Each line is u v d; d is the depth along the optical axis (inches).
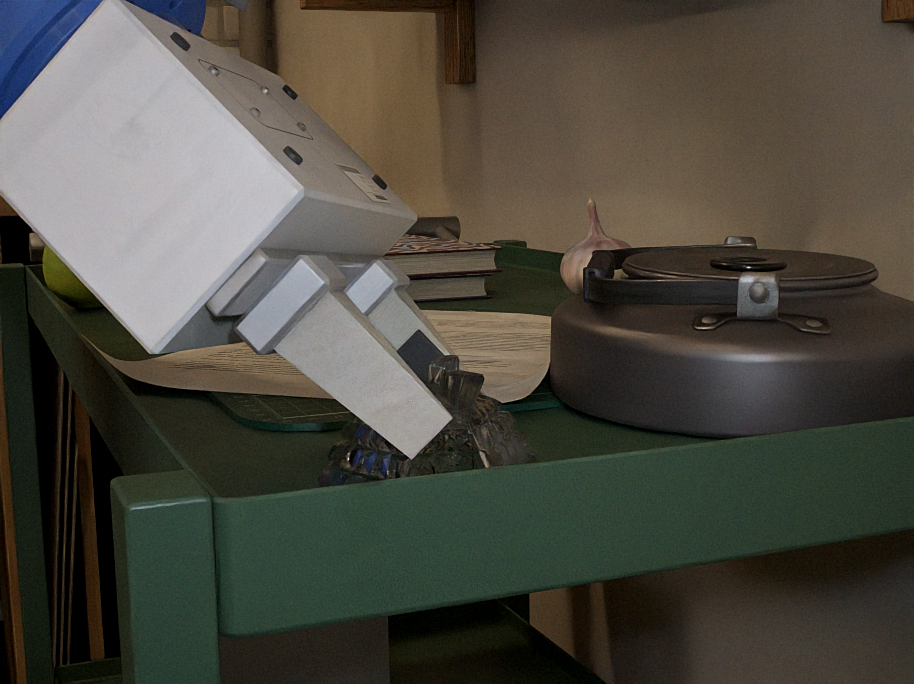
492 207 54.24
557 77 47.76
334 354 13.66
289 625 12.87
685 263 20.94
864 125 32.10
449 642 46.12
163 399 21.39
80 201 12.98
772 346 17.37
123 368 22.33
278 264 13.06
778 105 35.35
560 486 13.84
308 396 20.64
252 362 24.10
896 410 17.85
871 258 32.23
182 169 12.76
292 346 13.63
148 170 12.83
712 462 14.56
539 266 42.88
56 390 63.11
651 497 14.31
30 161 13.06
